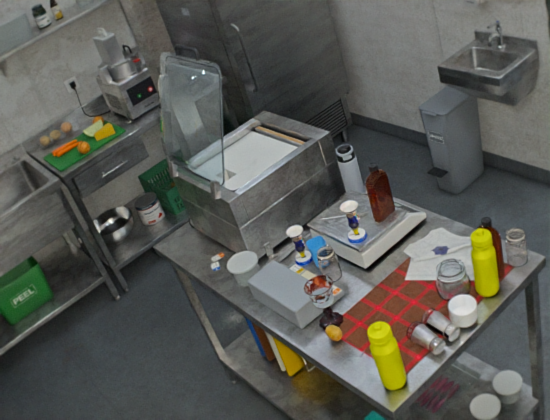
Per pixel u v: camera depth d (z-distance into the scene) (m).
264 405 3.169
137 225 4.415
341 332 2.125
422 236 2.426
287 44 4.208
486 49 3.551
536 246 3.497
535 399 2.527
